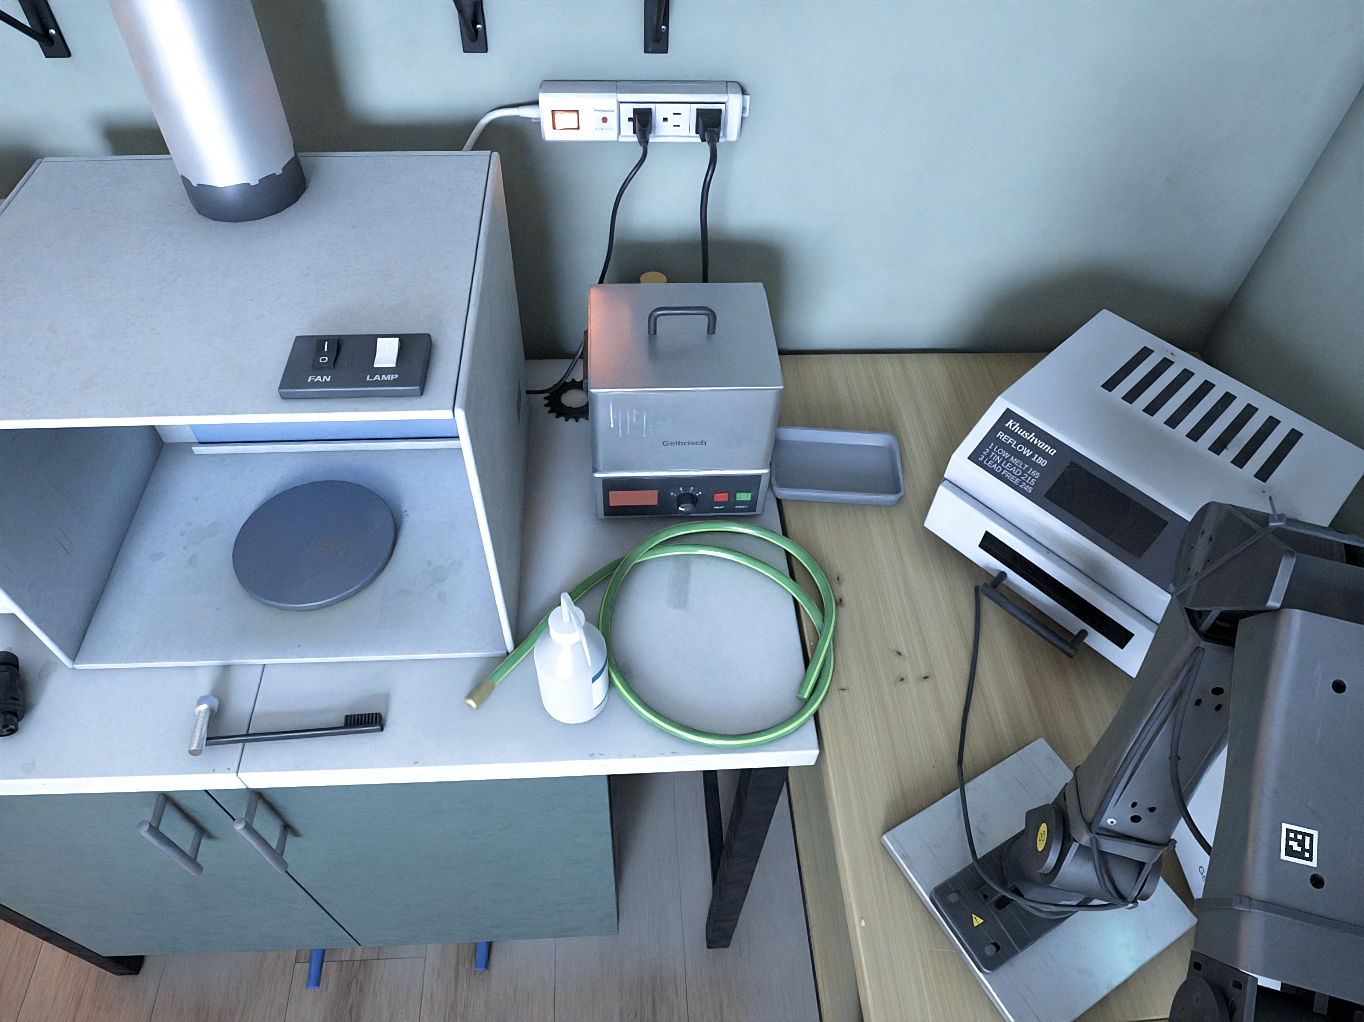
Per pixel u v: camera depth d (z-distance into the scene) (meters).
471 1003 1.469
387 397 0.622
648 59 0.888
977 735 0.841
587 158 0.967
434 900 1.198
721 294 0.934
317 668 0.862
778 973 1.516
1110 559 0.824
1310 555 0.435
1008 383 1.165
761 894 1.600
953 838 0.763
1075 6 0.870
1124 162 1.008
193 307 0.679
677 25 0.864
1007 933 0.705
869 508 1.018
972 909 0.716
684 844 1.653
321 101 0.898
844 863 0.763
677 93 0.887
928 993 0.697
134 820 0.924
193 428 1.004
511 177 0.979
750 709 0.851
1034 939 0.703
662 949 1.535
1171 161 1.010
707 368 0.858
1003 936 0.703
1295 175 1.033
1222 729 0.531
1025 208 1.049
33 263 0.709
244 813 0.924
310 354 0.634
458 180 0.807
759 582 0.946
